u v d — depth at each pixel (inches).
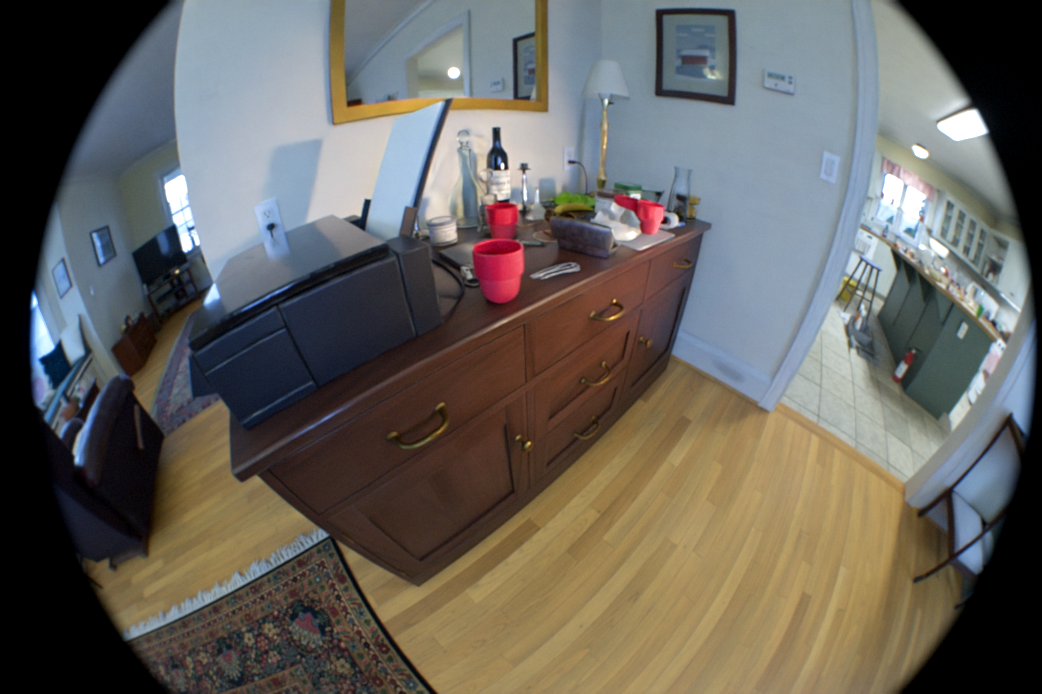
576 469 42.81
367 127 25.29
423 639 22.93
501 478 29.91
